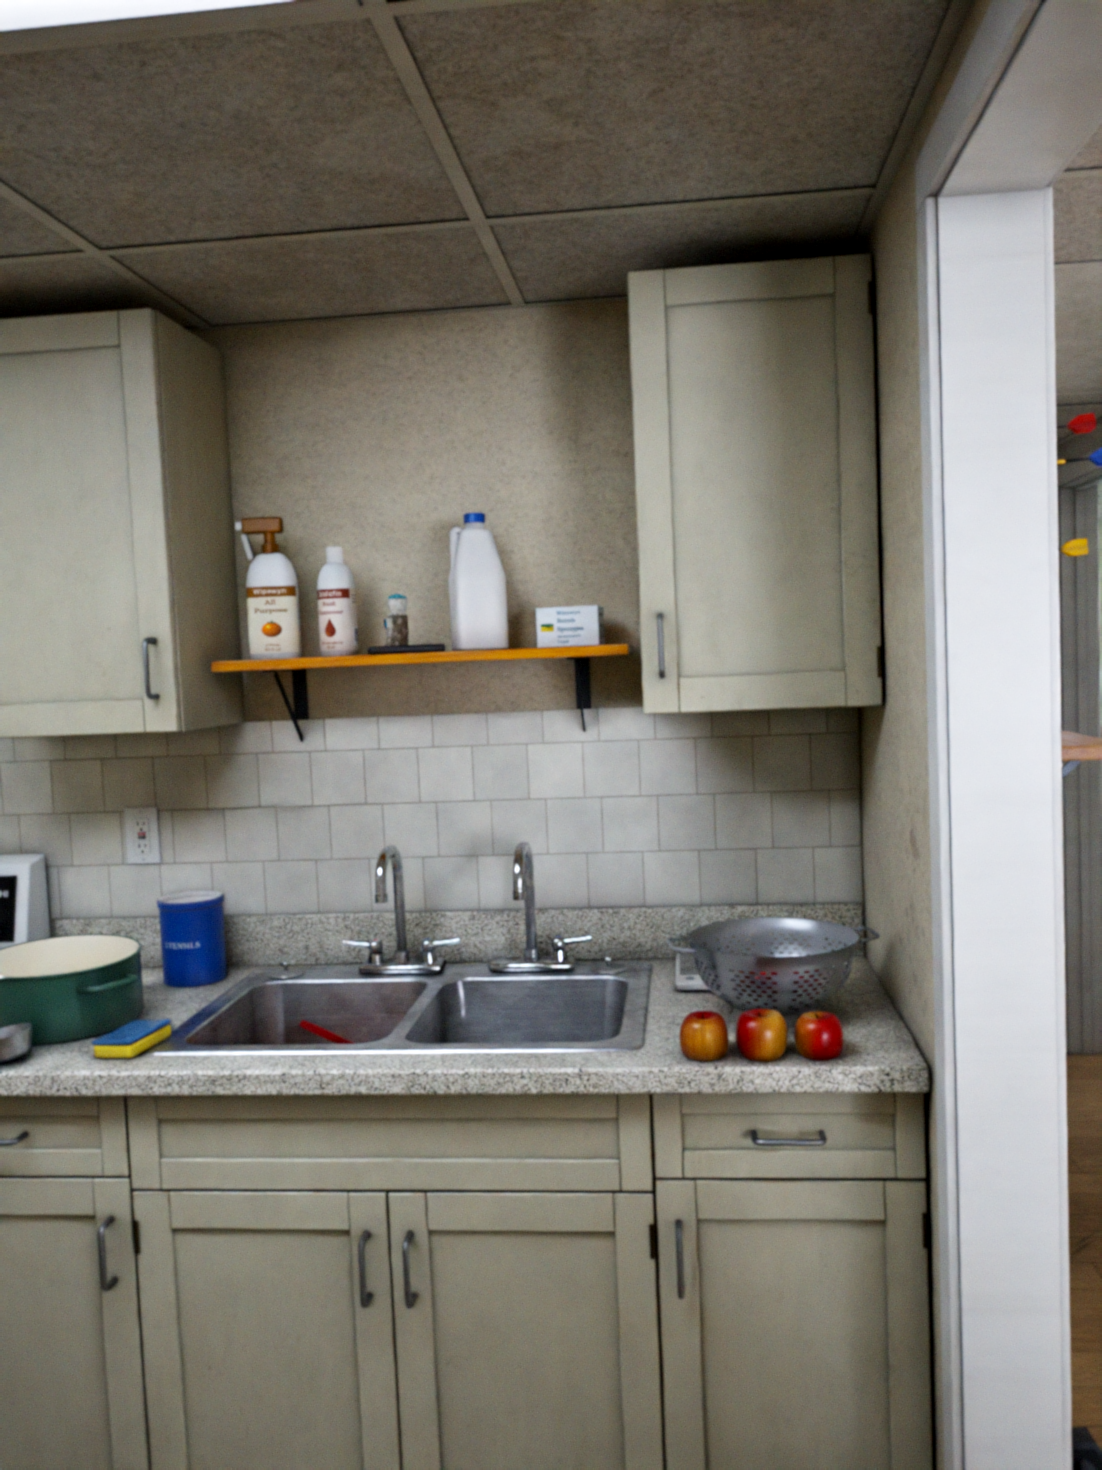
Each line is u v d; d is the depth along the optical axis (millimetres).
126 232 1821
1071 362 2938
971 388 1461
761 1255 1760
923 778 1673
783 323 1936
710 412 1957
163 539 2057
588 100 1453
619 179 1698
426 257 1990
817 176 1717
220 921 2299
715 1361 1778
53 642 2098
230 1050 1864
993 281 1450
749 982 1823
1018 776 1487
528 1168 1779
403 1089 1753
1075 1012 4331
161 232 1827
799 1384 1768
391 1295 1817
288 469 2354
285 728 2382
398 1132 1803
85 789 2433
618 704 2320
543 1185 1778
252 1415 1859
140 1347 1864
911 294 1636
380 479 2336
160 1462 1872
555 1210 1779
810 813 2289
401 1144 1804
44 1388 1892
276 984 2270
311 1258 1831
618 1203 1768
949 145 1325
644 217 1850
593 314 2273
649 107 1478
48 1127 1860
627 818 2325
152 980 2327
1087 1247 2965
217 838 2412
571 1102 1765
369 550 2348
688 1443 1783
